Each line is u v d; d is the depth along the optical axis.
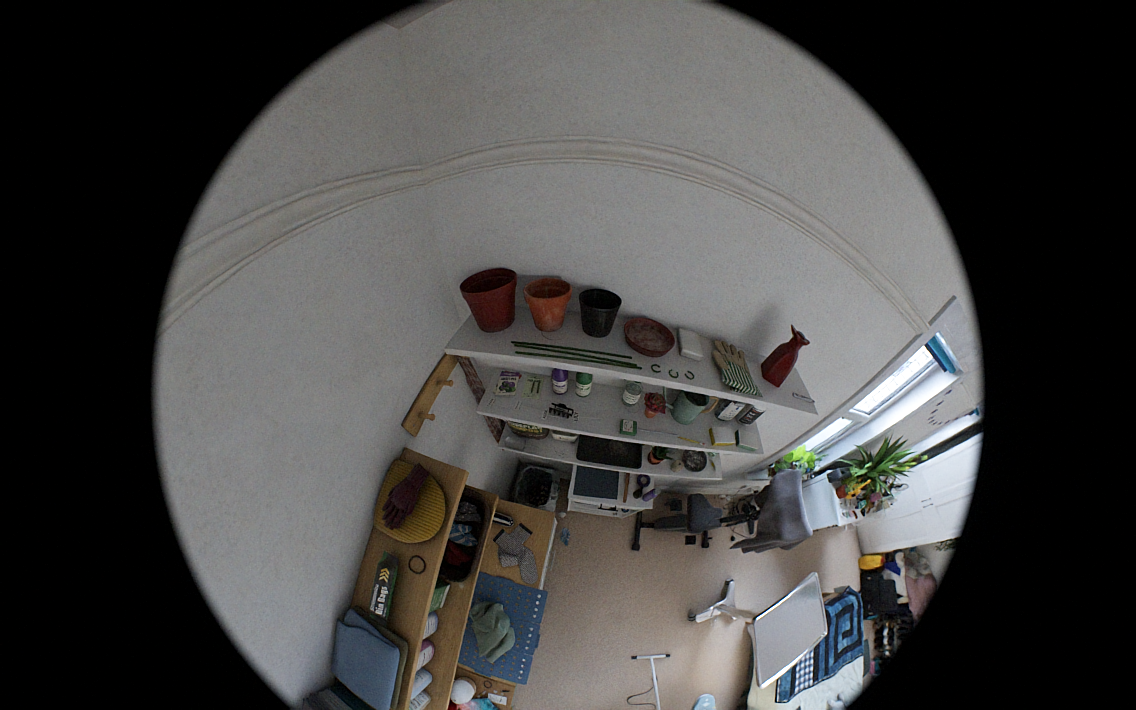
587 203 0.374
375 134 0.141
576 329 0.572
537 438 1.056
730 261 0.387
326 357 0.255
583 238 0.447
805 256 0.280
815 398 0.611
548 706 0.657
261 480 0.119
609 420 0.767
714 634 0.973
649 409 0.704
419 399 0.558
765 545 0.914
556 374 0.747
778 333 0.480
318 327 0.224
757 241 0.319
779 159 0.154
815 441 1.114
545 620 1.210
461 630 0.419
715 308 0.503
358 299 0.300
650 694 0.689
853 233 0.162
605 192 0.345
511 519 1.008
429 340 0.580
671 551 1.562
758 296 0.425
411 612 0.263
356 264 0.265
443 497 0.433
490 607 0.693
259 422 0.126
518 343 0.532
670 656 0.917
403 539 0.351
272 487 0.137
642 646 1.020
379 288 0.347
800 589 0.550
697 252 0.402
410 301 0.460
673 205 0.332
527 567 0.885
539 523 1.036
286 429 0.177
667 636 1.052
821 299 0.333
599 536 1.690
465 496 0.726
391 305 0.400
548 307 0.480
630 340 0.511
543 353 0.515
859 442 0.745
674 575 1.416
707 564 1.433
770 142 0.137
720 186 0.256
